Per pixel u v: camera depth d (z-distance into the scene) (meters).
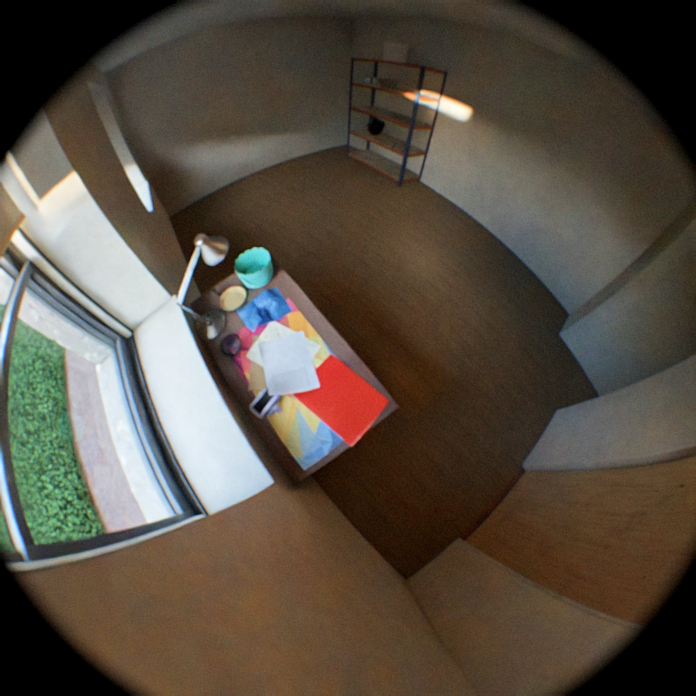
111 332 0.754
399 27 0.866
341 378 1.047
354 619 0.400
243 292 1.177
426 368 1.897
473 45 0.702
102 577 0.077
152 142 1.459
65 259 0.410
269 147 2.665
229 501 0.707
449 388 1.847
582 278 1.816
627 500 0.500
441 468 1.632
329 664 0.190
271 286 1.208
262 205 2.561
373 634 0.375
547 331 2.102
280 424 0.975
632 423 0.754
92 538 0.214
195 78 1.045
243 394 1.011
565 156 1.119
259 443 1.017
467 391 1.843
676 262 0.501
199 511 0.666
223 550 0.298
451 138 2.009
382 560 1.296
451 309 2.104
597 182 1.010
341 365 1.068
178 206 2.528
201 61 0.856
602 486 0.740
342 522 1.290
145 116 1.081
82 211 0.361
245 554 0.341
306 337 1.114
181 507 0.614
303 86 1.932
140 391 0.801
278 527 0.561
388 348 1.942
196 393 0.834
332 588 0.487
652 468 0.452
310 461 0.930
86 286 0.564
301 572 0.448
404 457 1.657
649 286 0.868
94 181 0.379
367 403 1.015
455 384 1.860
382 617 0.511
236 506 0.459
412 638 0.470
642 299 0.988
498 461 1.647
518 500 1.358
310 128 2.712
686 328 0.582
